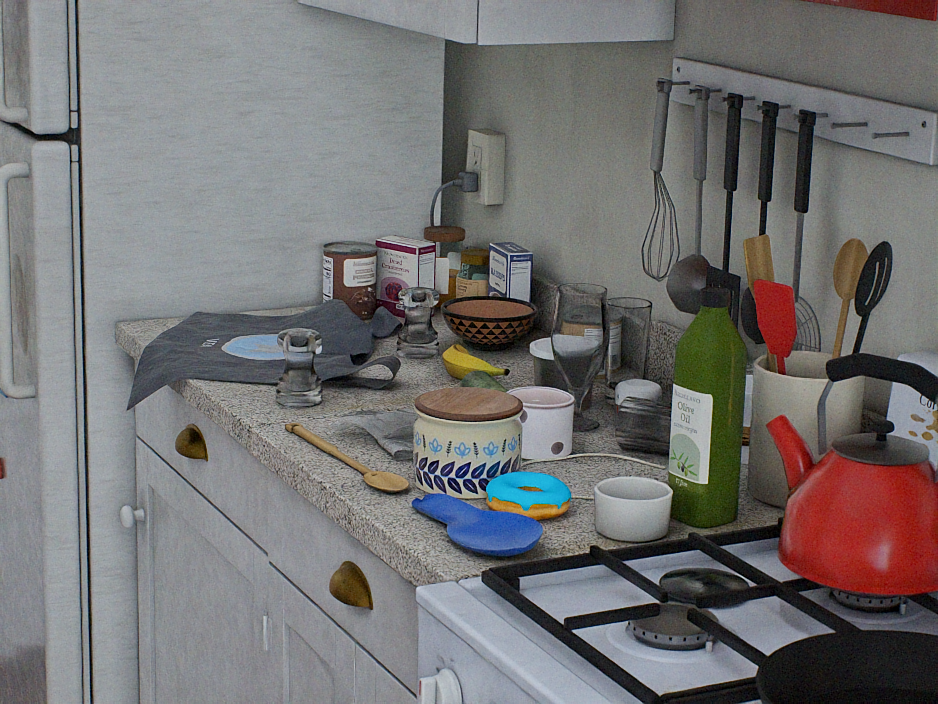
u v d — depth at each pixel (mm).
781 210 2624
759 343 2619
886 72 2407
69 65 3090
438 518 2301
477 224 3417
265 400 2784
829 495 2073
